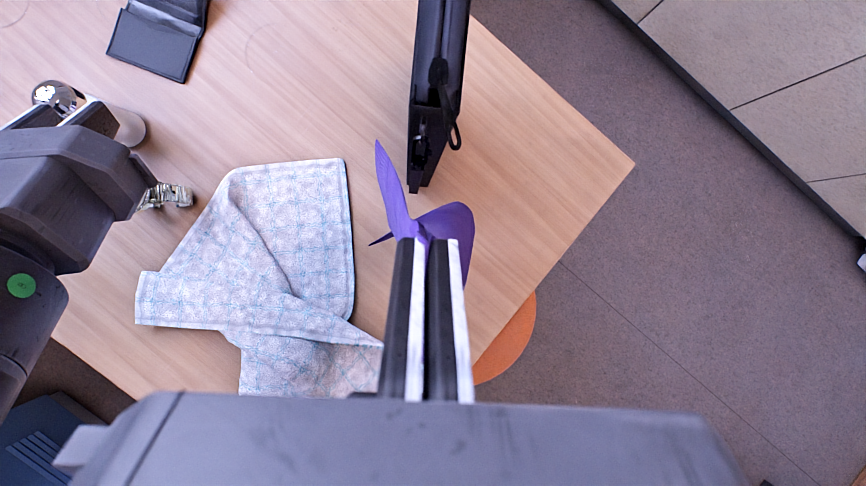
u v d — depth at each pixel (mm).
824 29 784
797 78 899
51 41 354
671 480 51
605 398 1189
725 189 1215
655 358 1201
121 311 361
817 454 1253
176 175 364
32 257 174
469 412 56
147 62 357
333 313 356
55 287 171
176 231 365
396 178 151
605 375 1188
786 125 1016
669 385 1207
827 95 885
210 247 363
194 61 364
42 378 1052
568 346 1177
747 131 1193
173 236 365
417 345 78
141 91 361
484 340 391
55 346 1054
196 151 365
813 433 1251
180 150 364
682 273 1206
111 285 360
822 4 753
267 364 333
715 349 1218
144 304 347
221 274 365
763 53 905
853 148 944
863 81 813
